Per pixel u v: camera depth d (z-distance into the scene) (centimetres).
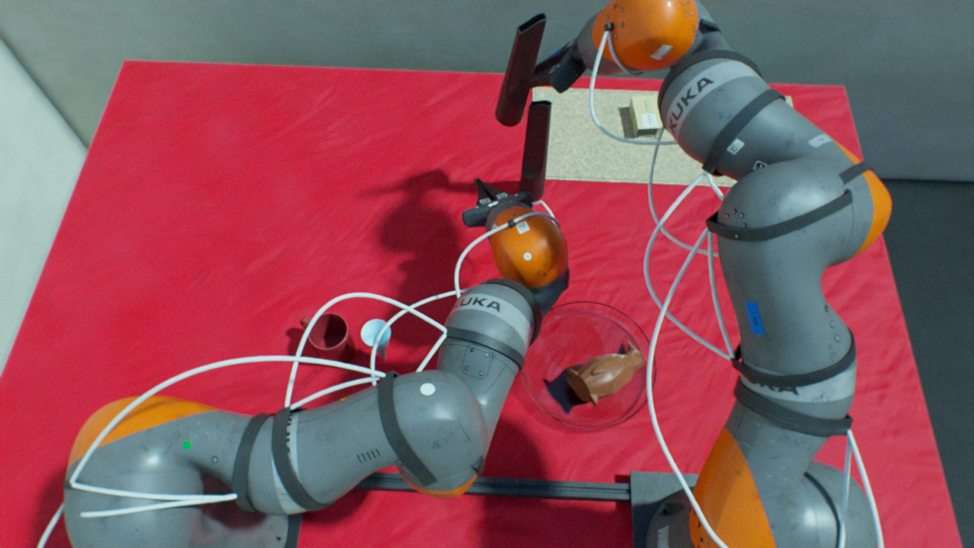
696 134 93.1
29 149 233.7
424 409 91.2
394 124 179.8
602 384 138.3
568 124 179.5
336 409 95.8
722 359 150.0
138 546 90.2
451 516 134.7
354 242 163.3
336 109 182.1
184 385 146.8
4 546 131.8
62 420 143.2
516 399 145.6
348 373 148.2
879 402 145.6
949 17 197.0
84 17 209.7
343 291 157.3
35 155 236.8
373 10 203.0
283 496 93.4
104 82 233.9
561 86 121.6
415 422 90.8
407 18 205.1
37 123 237.2
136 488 90.8
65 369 148.4
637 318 154.4
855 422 143.6
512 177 172.1
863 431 142.7
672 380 147.7
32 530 133.2
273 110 181.9
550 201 168.8
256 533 120.8
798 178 80.5
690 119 93.4
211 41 216.0
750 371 88.6
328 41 214.1
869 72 216.2
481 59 218.0
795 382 85.0
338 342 151.1
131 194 169.4
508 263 119.4
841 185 81.2
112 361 149.3
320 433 94.0
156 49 219.9
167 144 176.5
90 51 221.8
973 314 237.2
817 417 85.6
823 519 88.7
